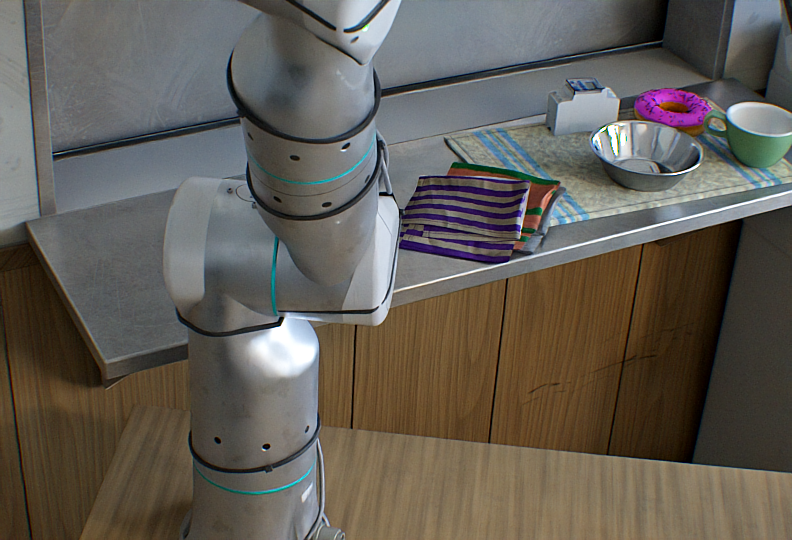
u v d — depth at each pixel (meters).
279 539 1.466
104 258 1.632
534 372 2.236
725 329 2.342
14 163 1.649
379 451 1.672
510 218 1.705
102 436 1.906
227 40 1.857
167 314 1.548
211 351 1.344
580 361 2.273
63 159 1.823
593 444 2.395
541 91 2.040
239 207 1.298
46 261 1.626
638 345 2.319
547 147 1.892
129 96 1.832
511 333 2.167
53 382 1.825
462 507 1.599
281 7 0.981
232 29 1.853
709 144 1.923
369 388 2.089
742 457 2.371
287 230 1.208
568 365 2.264
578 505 1.609
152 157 1.832
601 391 2.334
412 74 2.021
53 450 1.880
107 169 1.801
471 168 1.812
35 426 1.846
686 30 2.128
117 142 1.923
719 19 2.054
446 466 1.656
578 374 2.286
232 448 1.398
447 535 1.560
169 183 1.779
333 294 1.289
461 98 2.009
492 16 2.034
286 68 1.038
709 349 2.412
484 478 1.641
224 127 1.912
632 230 1.737
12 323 1.752
